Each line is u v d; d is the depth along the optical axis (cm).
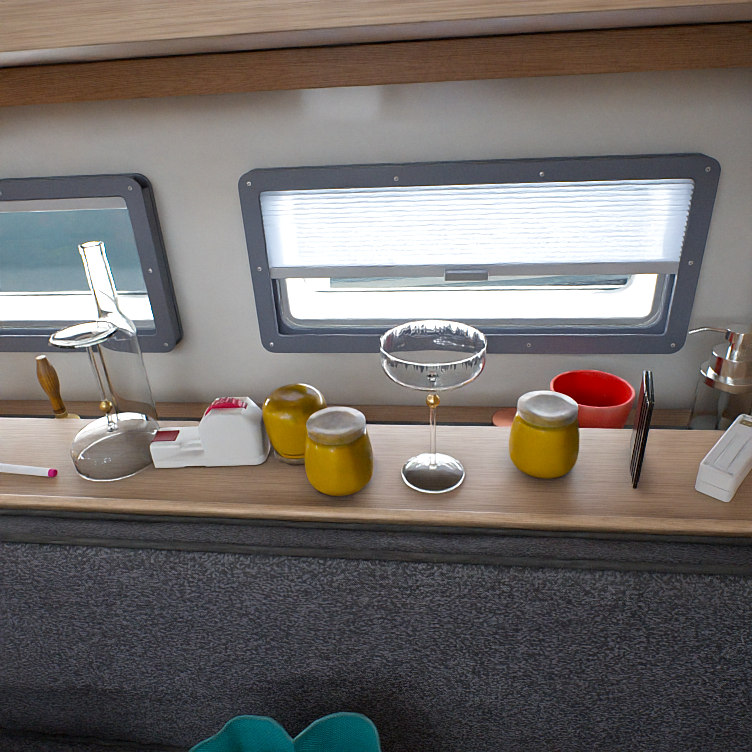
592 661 54.7
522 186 78.4
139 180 85.4
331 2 37.1
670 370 90.7
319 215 83.9
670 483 63.0
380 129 79.3
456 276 82.0
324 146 81.2
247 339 96.6
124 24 39.0
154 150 84.0
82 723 68.1
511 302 98.5
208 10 38.1
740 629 51.5
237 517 61.3
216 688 62.3
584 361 91.7
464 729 60.7
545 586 52.7
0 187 85.5
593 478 64.4
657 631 52.7
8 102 81.3
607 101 74.7
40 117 83.6
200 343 97.9
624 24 60.2
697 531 55.5
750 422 65.3
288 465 69.5
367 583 54.7
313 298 104.6
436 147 79.6
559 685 56.4
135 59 77.0
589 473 65.2
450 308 97.6
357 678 59.1
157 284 89.9
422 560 54.1
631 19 49.0
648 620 52.3
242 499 64.5
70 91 79.7
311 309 100.4
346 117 79.1
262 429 68.8
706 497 60.8
